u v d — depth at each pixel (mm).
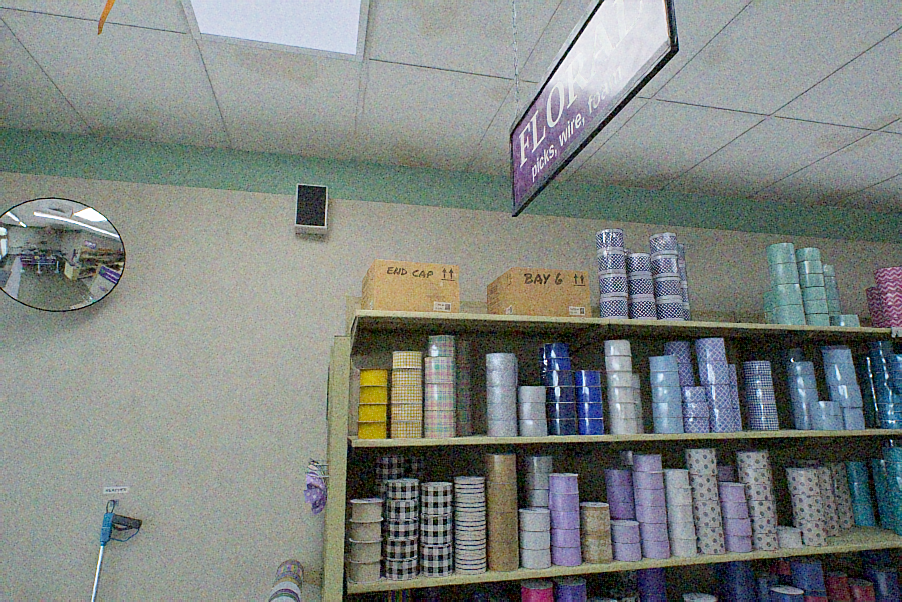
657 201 3169
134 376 2332
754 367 2573
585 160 2812
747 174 2996
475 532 1958
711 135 2572
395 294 2138
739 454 2350
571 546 2036
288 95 2218
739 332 2688
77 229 2168
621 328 2409
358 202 2739
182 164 2573
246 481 2346
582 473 2565
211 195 2574
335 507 1530
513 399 2110
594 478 2574
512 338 2630
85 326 2329
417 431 2002
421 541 1953
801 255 2621
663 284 2401
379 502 1934
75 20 1781
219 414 2378
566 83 960
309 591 2311
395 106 2305
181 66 2027
